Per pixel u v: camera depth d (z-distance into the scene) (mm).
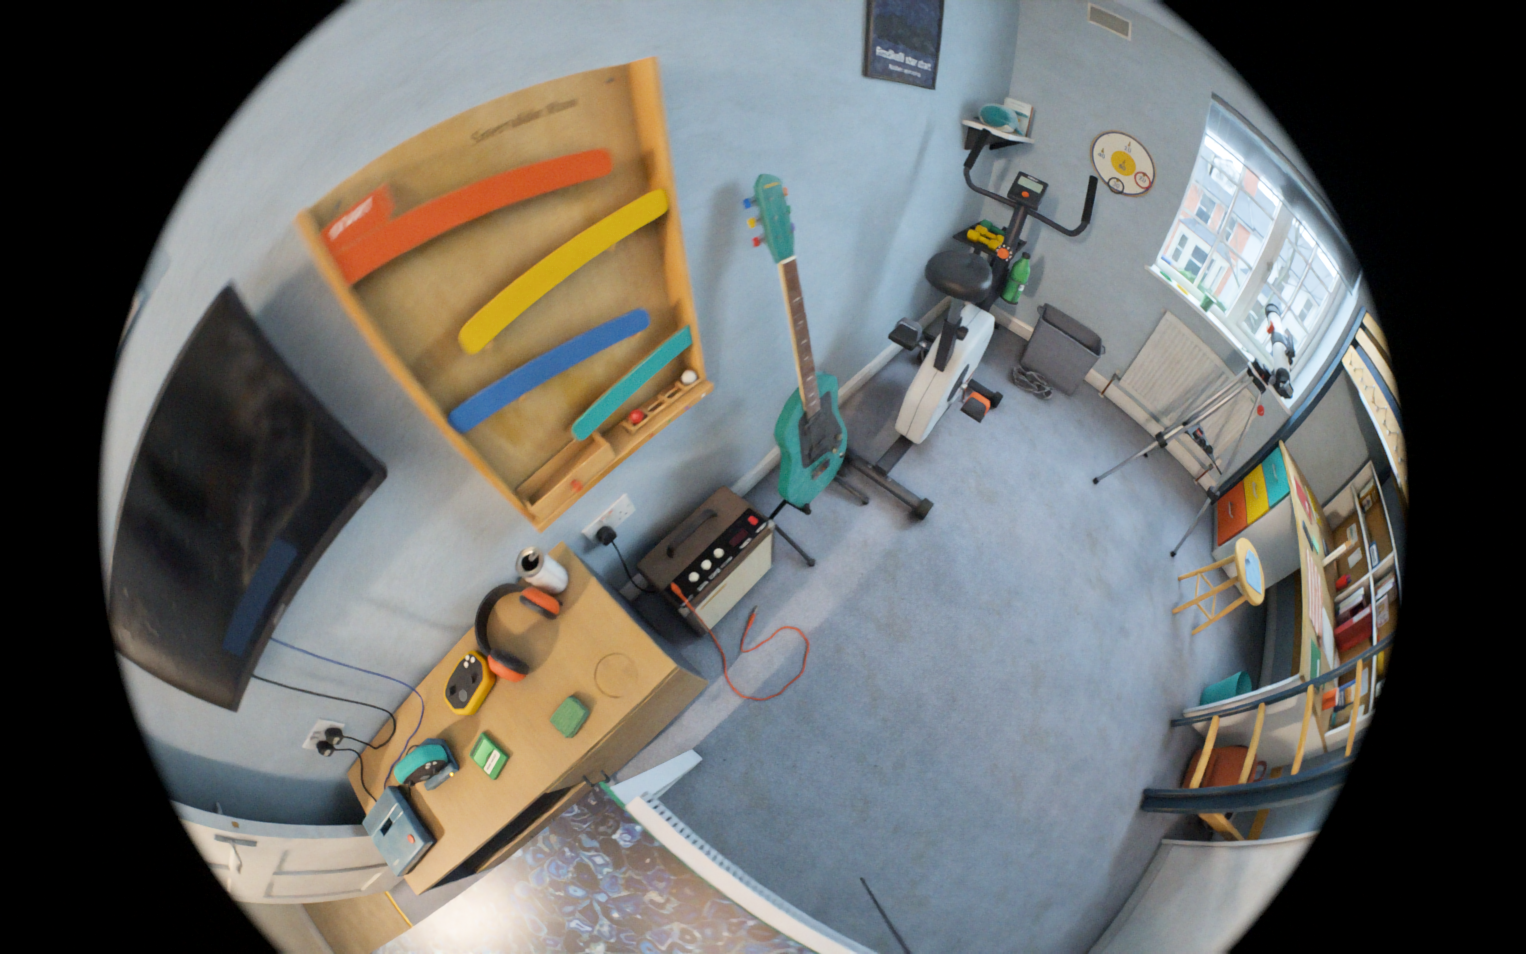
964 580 1326
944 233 1453
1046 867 747
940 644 1222
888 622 1273
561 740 633
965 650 1204
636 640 733
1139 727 940
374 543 473
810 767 1057
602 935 312
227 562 179
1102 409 1742
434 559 604
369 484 364
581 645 728
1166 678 1009
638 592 1336
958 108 829
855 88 560
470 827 515
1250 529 944
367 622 513
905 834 917
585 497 872
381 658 572
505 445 600
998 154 1279
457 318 403
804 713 1144
